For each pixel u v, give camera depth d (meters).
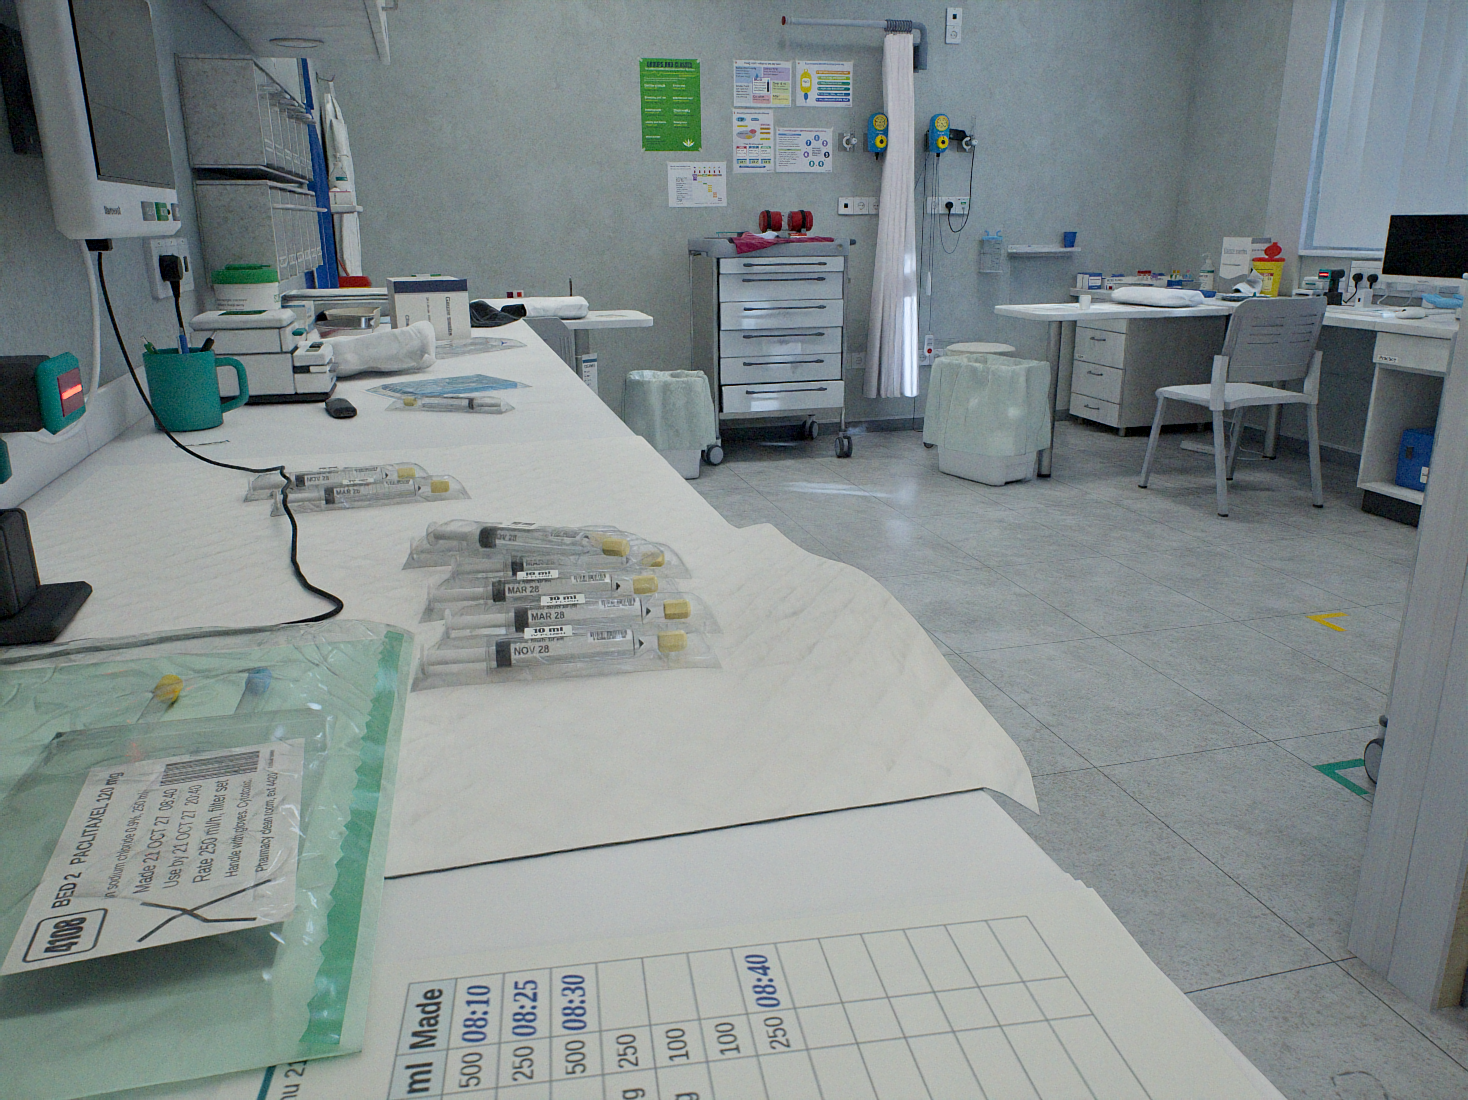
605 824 0.460
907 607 3.363
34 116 1.125
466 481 1.061
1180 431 6.055
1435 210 4.711
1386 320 4.207
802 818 0.467
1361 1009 1.651
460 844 0.446
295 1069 0.328
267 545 0.855
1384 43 4.852
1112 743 2.488
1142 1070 0.326
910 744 0.514
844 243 5.193
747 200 5.572
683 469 5.014
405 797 0.481
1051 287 6.147
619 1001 0.356
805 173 5.611
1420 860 1.633
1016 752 0.511
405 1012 0.352
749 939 0.386
